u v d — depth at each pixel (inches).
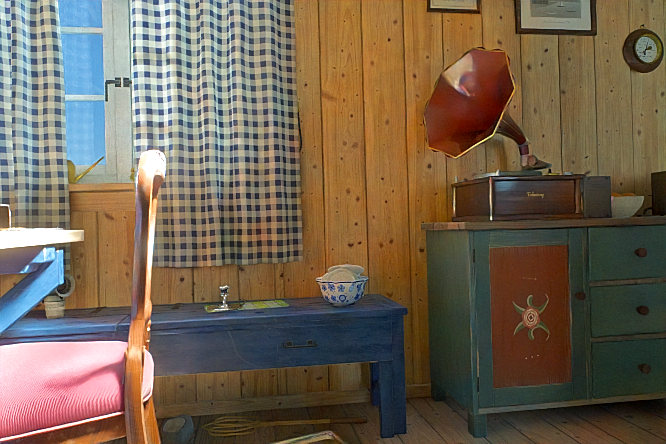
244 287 83.13
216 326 66.49
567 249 72.61
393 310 70.40
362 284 73.47
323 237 85.06
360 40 86.35
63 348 45.18
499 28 90.12
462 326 72.83
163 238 77.17
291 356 68.72
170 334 66.42
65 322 66.65
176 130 75.91
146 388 41.60
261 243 79.31
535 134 90.90
